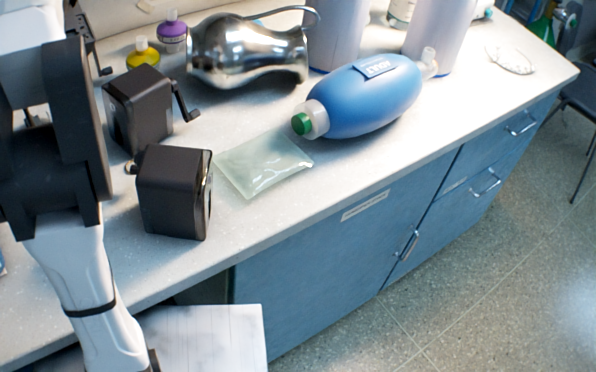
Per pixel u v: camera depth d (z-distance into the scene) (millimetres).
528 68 1072
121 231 619
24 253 570
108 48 891
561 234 1914
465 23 859
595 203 2086
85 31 509
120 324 375
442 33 873
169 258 603
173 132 754
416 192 975
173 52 901
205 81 774
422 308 1602
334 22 817
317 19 775
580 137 2441
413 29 916
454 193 1183
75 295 333
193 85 838
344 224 848
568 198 2077
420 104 889
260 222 661
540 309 1641
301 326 1189
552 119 2504
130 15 917
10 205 265
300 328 1198
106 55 874
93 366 388
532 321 1602
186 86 834
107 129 741
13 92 259
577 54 3167
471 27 1161
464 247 1802
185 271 594
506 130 1070
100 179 283
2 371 474
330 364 1431
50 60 229
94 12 855
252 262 727
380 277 1324
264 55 770
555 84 1050
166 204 565
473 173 1168
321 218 712
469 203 1385
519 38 1180
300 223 679
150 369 419
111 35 929
